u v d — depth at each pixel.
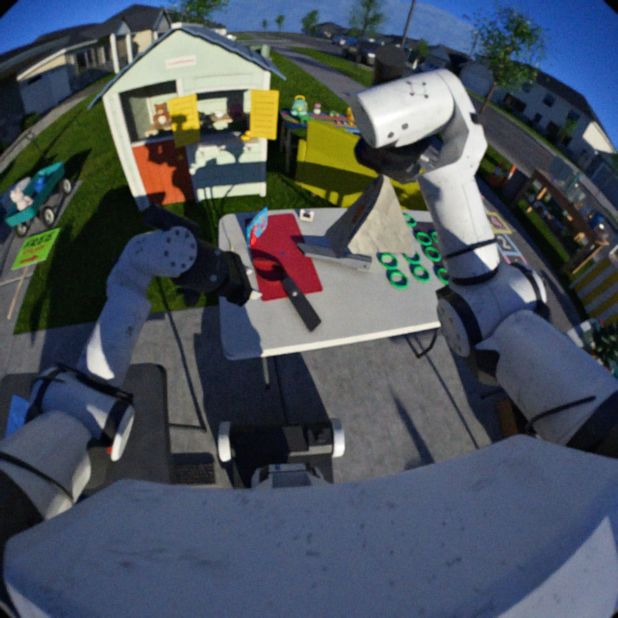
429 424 1.376
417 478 0.073
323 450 1.081
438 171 0.220
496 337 0.234
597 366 0.129
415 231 1.083
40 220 1.642
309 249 0.898
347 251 0.952
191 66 1.084
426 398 1.459
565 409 0.133
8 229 1.694
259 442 1.063
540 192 2.824
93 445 0.192
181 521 0.052
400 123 0.204
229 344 0.710
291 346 0.734
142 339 1.404
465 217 0.234
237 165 1.883
